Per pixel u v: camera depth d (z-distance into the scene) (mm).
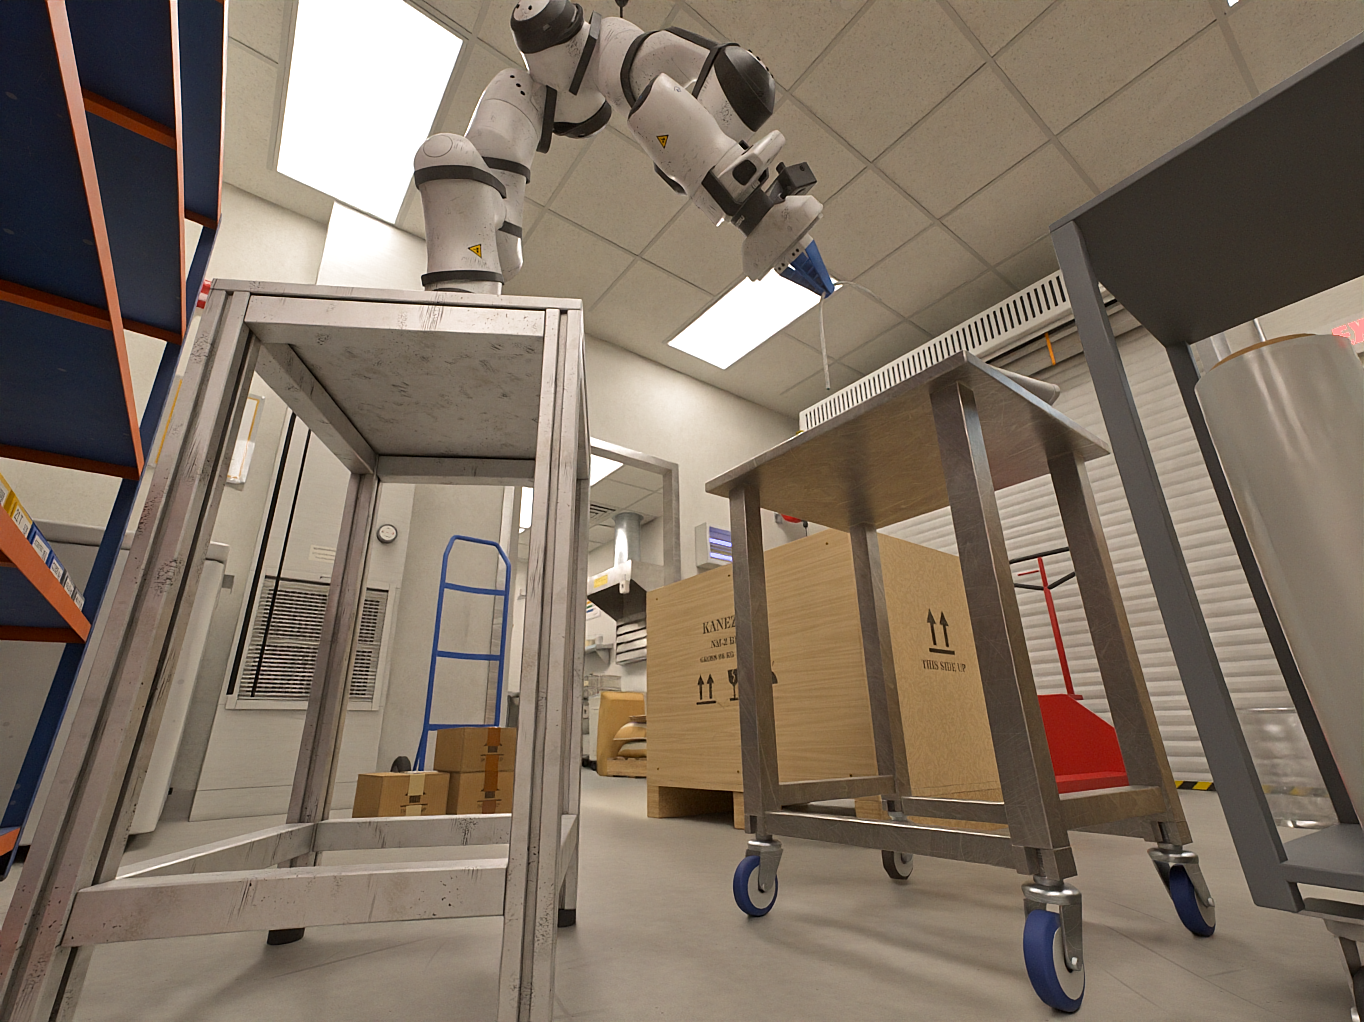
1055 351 3668
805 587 1695
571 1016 557
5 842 1247
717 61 795
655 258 3696
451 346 694
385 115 2826
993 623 683
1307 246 742
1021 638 684
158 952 784
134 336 2738
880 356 4681
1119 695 861
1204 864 1208
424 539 3252
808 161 3093
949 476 761
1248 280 792
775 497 1140
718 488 1095
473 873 499
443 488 3395
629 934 789
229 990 648
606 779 4400
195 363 624
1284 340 593
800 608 1695
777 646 1736
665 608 2208
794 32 2535
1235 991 614
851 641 1538
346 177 3126
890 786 1093
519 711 543
